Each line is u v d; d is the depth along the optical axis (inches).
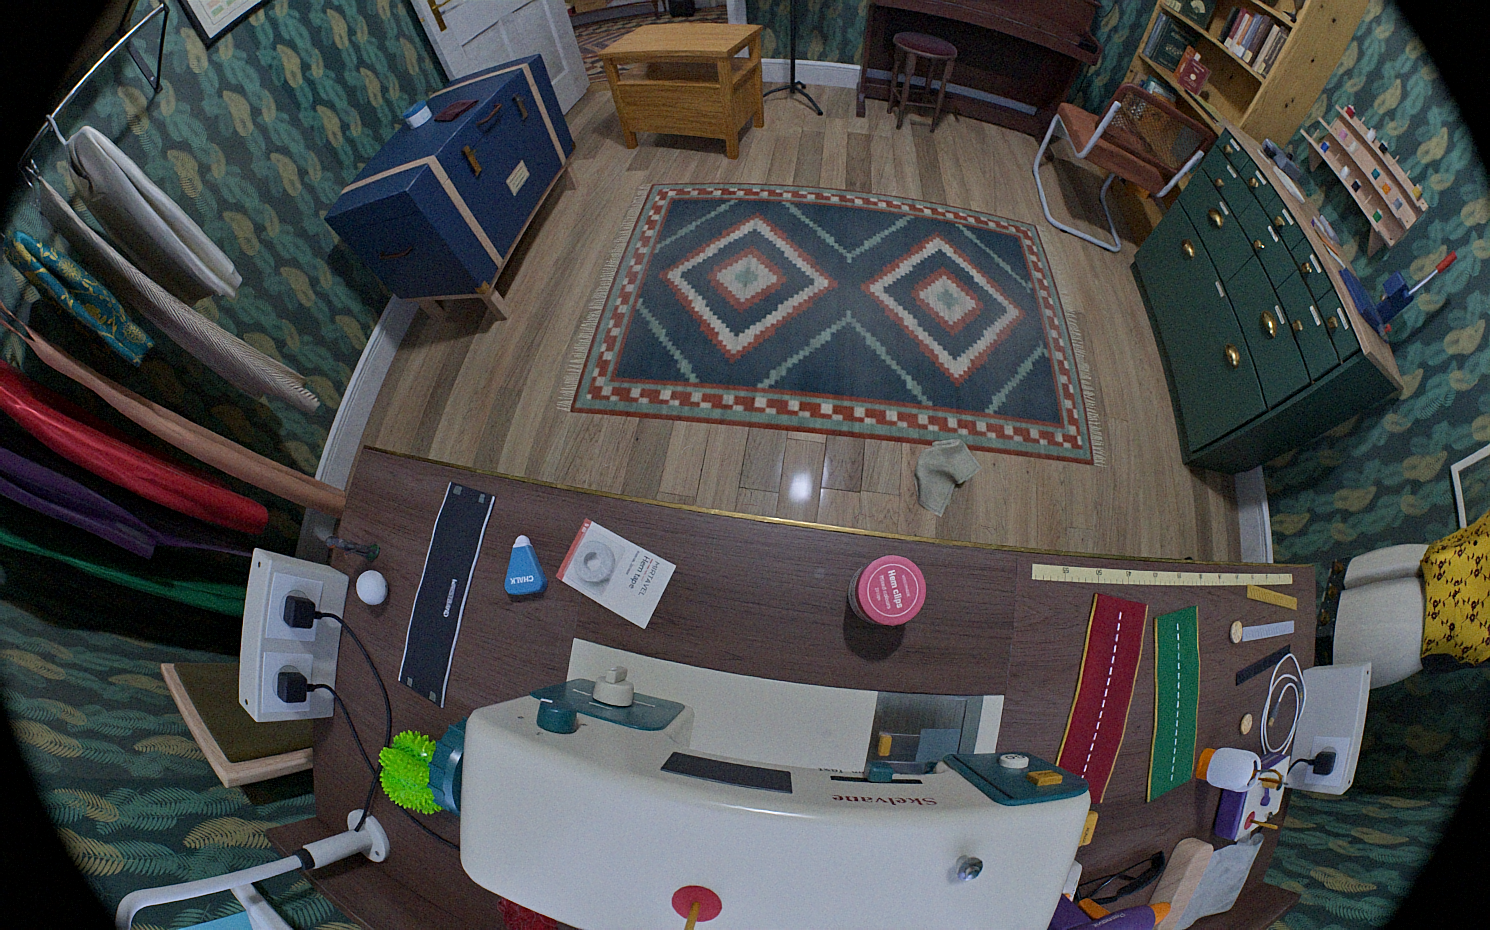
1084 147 45.48
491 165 44.11
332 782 13.05
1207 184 33.43
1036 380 50.92
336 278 43.59
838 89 77.58
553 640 16.04
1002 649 15.01
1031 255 58.35
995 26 45.22
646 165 69.17
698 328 55.43
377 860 11.29
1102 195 63.11
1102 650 14.34
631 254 60.81
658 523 17.48
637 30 54.64
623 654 15.80
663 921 6.17
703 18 102.40
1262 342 29.00
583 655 15.82
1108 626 14.65
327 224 38.82
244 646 10.56
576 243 62.98
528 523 17.71
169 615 18.49
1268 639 12.81
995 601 15.68
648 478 49.34
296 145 28.08
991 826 6.58
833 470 48.59
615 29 104.99
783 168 66.62
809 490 47.99
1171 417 48.34
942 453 47.97
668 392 52.57
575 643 15.98
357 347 50.93
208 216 19.46
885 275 57.18
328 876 8.39
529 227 65.71
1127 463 46.63
